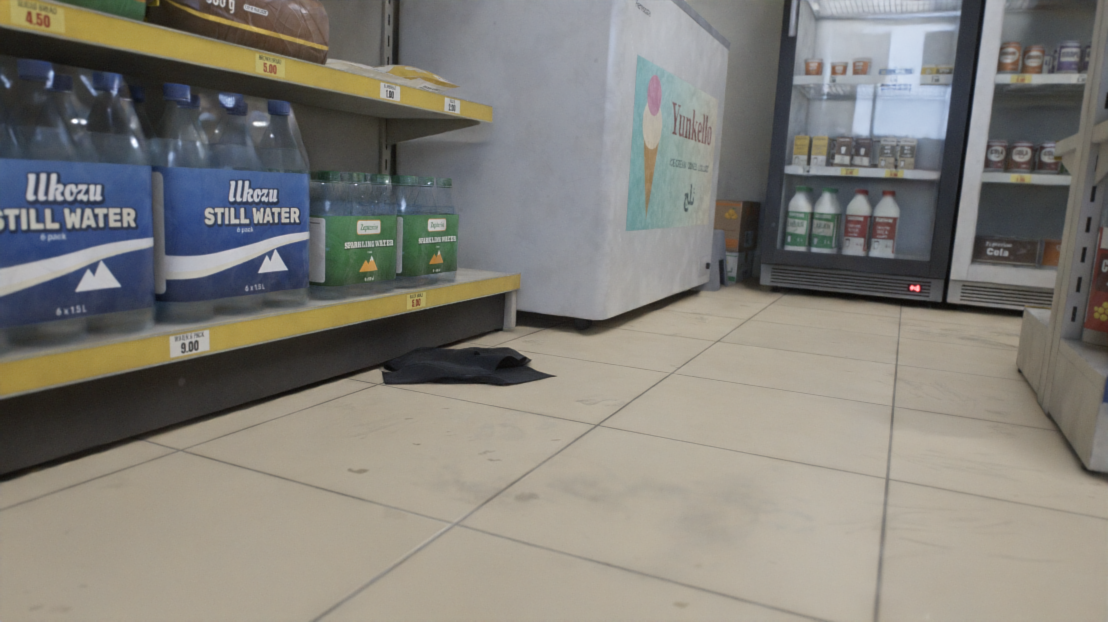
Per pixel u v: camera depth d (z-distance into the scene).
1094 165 1.246
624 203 1.868
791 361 1.675
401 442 1.027
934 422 1.254
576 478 0.931
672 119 2.147
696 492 0.906
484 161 1.905
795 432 1.162
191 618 0.596
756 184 3.423
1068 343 1.246
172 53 1.023
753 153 3.412
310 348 1.239
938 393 1.453
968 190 2.532
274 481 0.873
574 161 1.804
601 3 1.729
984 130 2.491
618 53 1.738
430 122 1.868
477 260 1.948
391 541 0.743
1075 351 1.181
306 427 1.067
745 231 3.209
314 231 1.268
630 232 1.933
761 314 2.339
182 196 0.995
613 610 0.641
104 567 0.664
